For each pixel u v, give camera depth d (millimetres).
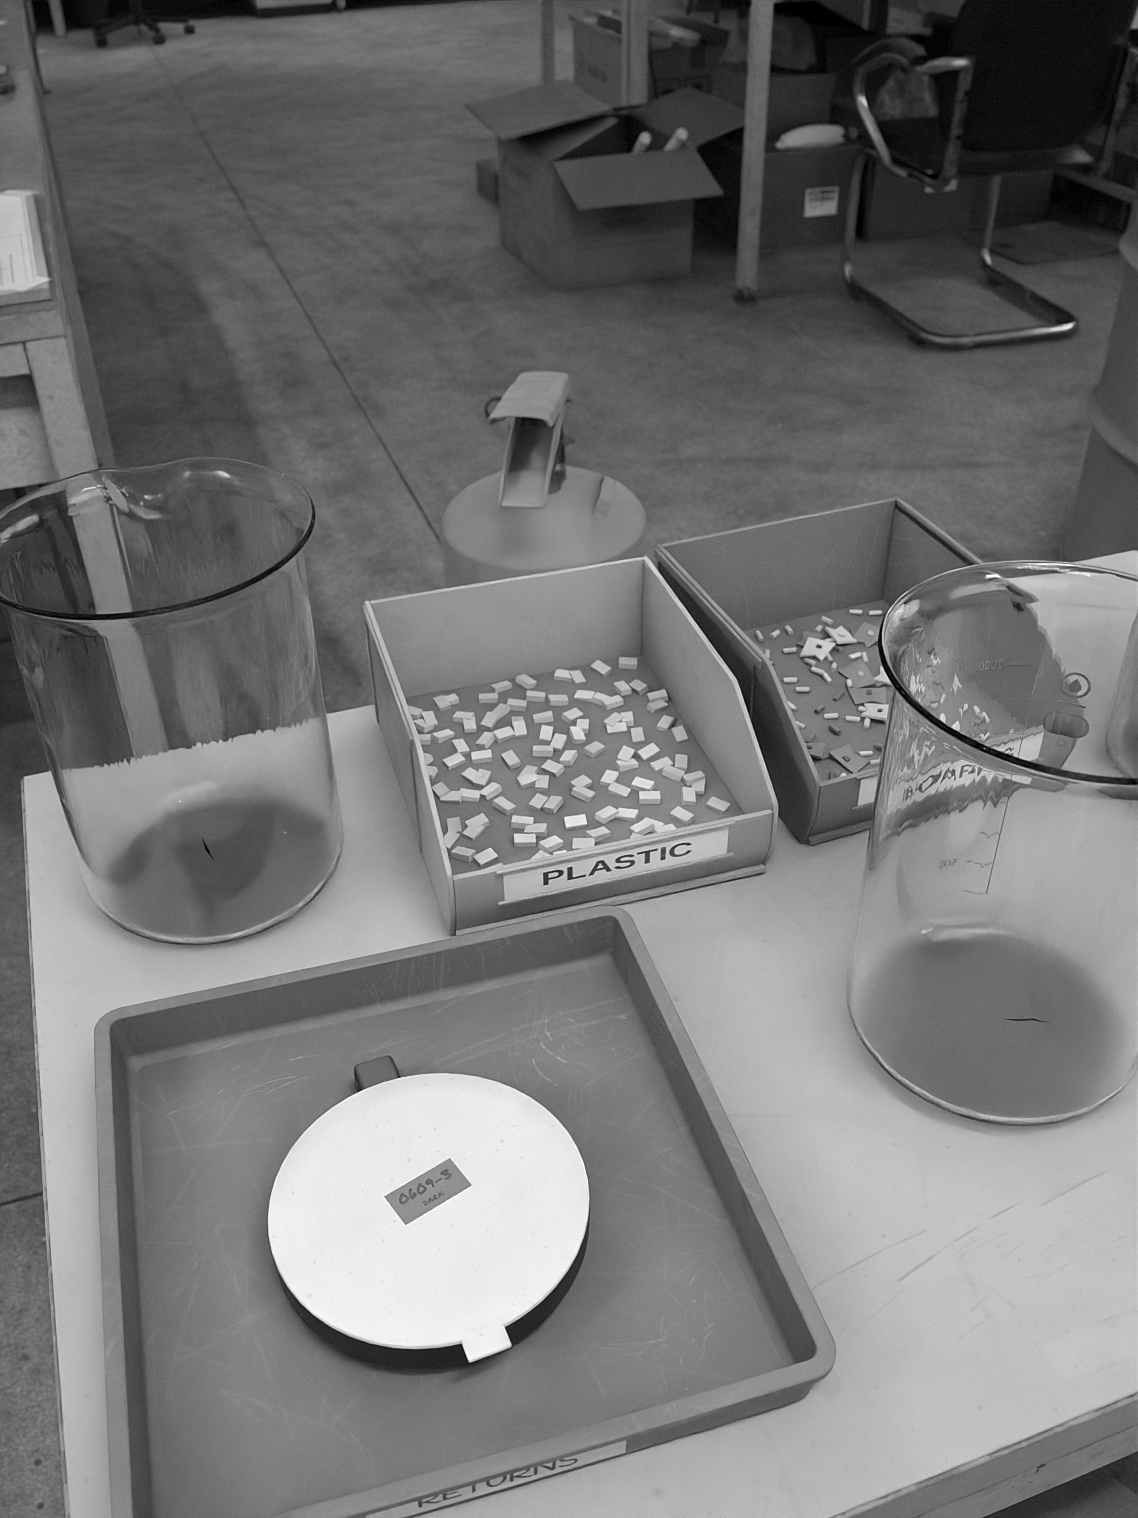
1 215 1489
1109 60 2983
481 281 3732
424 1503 446
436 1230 509
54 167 3539
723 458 2798
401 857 727
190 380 3188
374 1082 580
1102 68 2986
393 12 7666
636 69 3860
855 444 2846
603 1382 490
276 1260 503
